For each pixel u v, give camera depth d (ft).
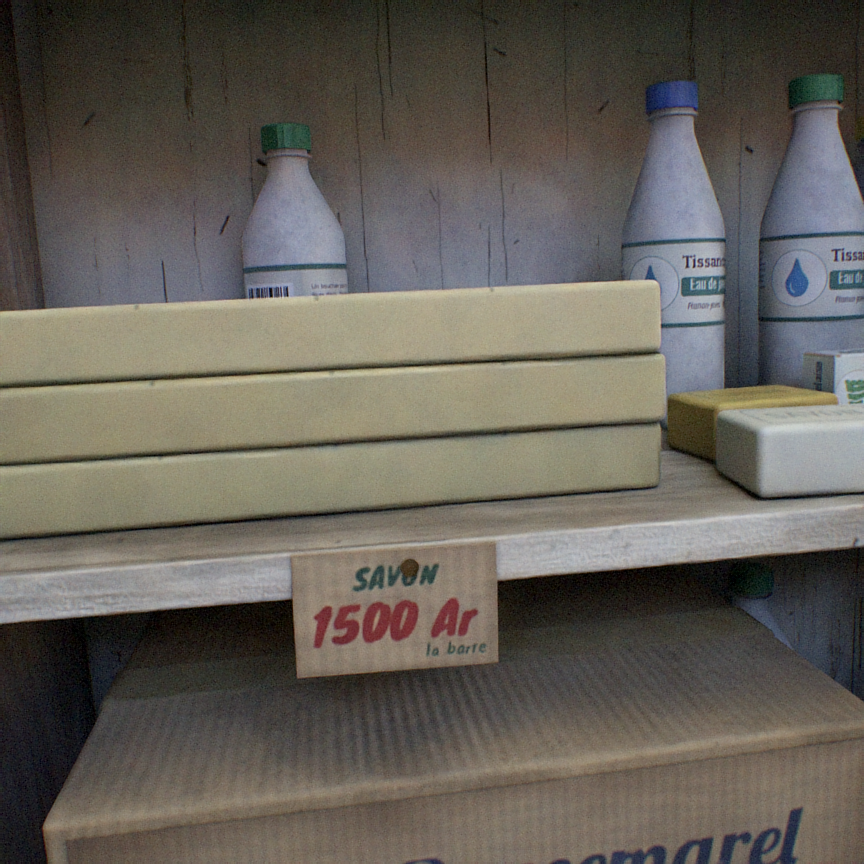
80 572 1.015
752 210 2.170
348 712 1.426
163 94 1.949
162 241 1.999
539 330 1.183
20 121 1.890
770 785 1.304
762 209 2.173
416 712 1.415
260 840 1.195
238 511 1.184
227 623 1.849
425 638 1.075
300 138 1.801
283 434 1.168
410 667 1.079
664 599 1.867
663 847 1.294
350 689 1.510
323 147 2.013
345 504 1.204
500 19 2.018
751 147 2.144
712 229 1.708
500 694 1.464
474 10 2.007
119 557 1.055
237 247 2.023
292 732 1.368
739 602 2.123
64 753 1.903
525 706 1.418
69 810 1.178
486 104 2.045
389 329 1.165
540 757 1.260
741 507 1.148
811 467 1.165
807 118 1.725
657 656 1.583
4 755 1.580
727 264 2.184
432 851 1.237
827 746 1.308
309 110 1.995
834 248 1.693
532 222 2.103
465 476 1.222
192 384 1.144
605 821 1.272
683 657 1.573
